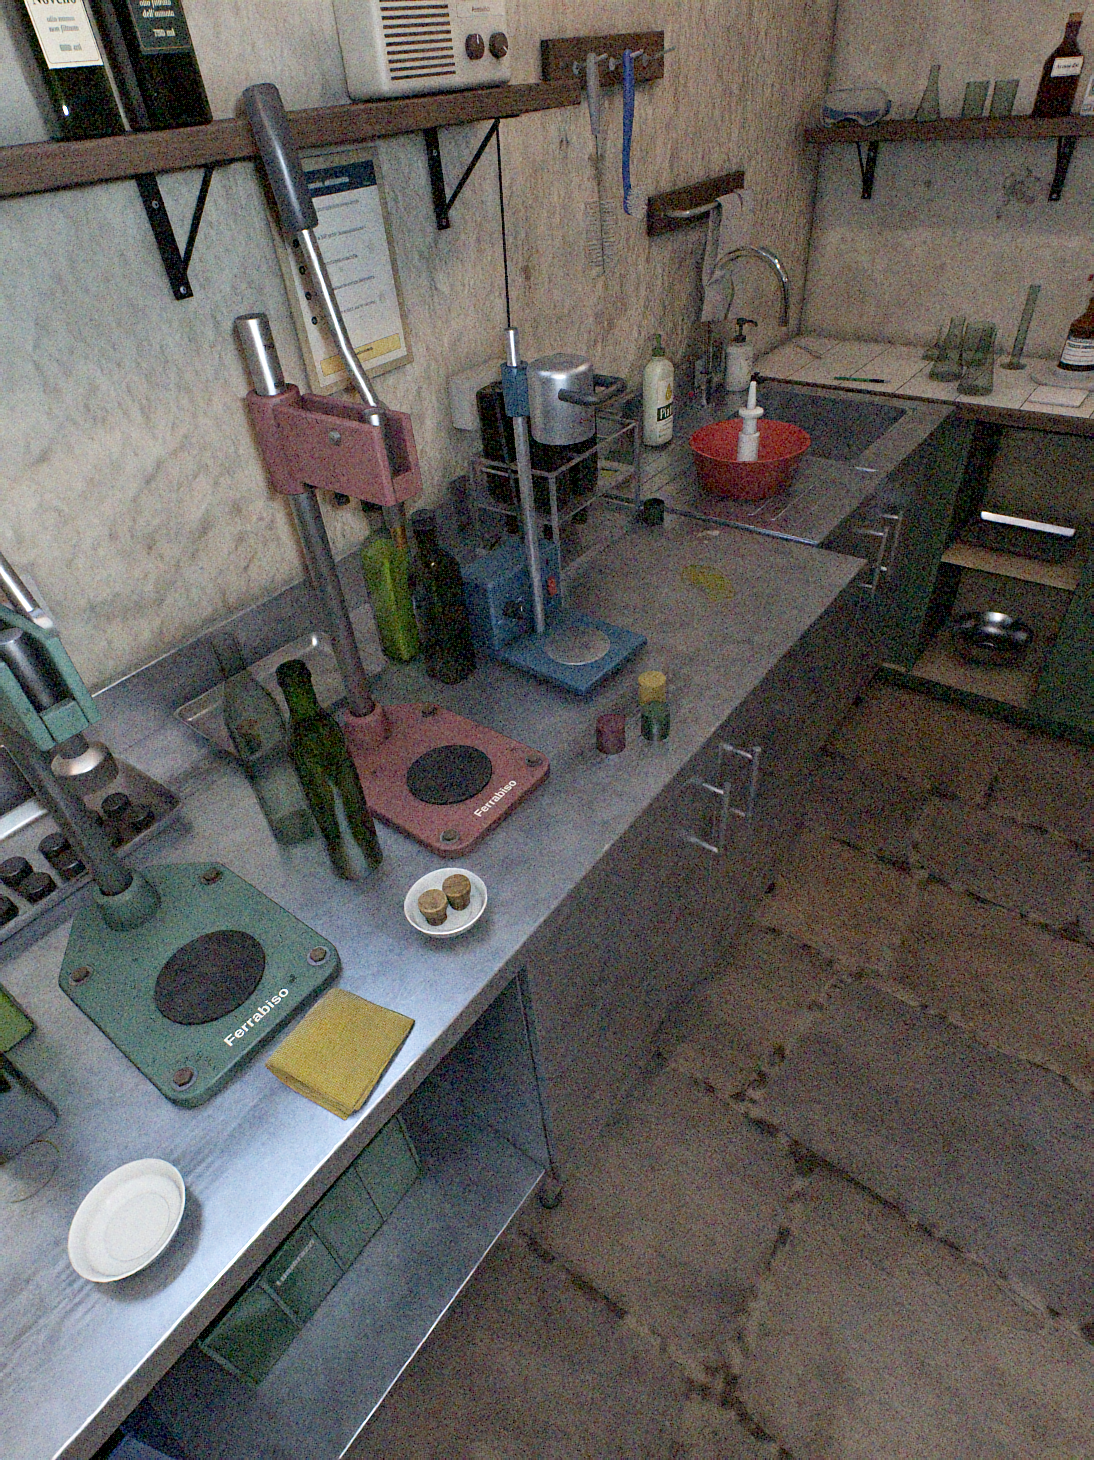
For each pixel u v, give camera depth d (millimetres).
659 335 1749
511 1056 1135
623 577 1419
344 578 1360
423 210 1258
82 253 918
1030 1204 1426
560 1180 1330
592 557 1484
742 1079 1637
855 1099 1589
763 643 1232
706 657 1216
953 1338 1289
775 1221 1437
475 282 1393
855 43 2023
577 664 1181
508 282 1454
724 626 1276
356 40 988
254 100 648
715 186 1823
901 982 1776
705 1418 1238
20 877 961
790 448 1685
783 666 1229
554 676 1166
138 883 872
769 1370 1277
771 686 1297
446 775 1024
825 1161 1509
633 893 1128
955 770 2262
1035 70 1852
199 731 1129
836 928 1894
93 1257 638
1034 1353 1267
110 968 841
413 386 1364
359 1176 1176
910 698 2518
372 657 1242
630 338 1806
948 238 2126
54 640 562
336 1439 1094
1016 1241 1385
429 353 1367
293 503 878
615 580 1413
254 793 1059
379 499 766
